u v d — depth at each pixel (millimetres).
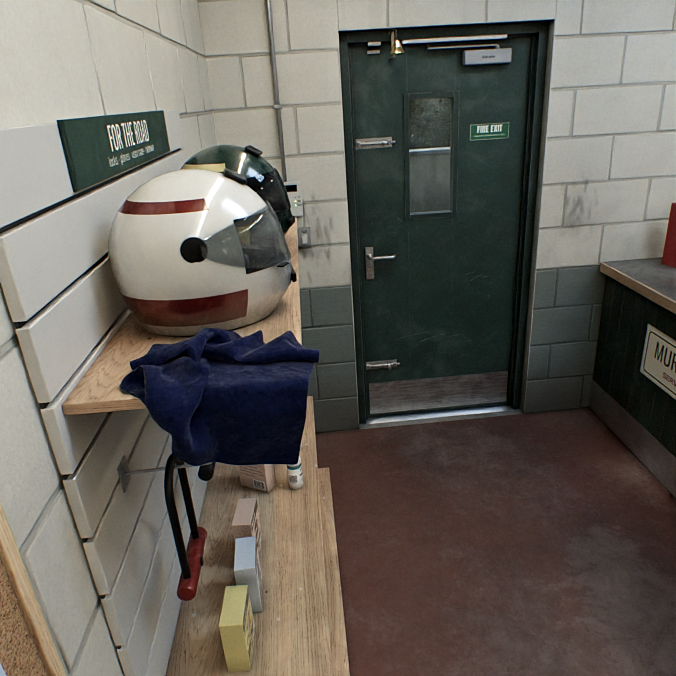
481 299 3179
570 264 3016
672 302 2440
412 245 3023
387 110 2745
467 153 2857
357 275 3007
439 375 3349
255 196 948
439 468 2931
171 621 1175
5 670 585
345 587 2257
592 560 2307
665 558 2291
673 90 2705
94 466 850
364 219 2947
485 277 3129
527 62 2710
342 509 2685
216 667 1108
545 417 3316
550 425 3236
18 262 676
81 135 893
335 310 3013
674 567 2246
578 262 3016
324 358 3119
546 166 2801
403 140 2807
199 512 1523
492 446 3082
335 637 1547
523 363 3305
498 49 2634
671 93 2710
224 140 2633
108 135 1023
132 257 880
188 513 1066
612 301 3013
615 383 3050
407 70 2682
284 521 1483
